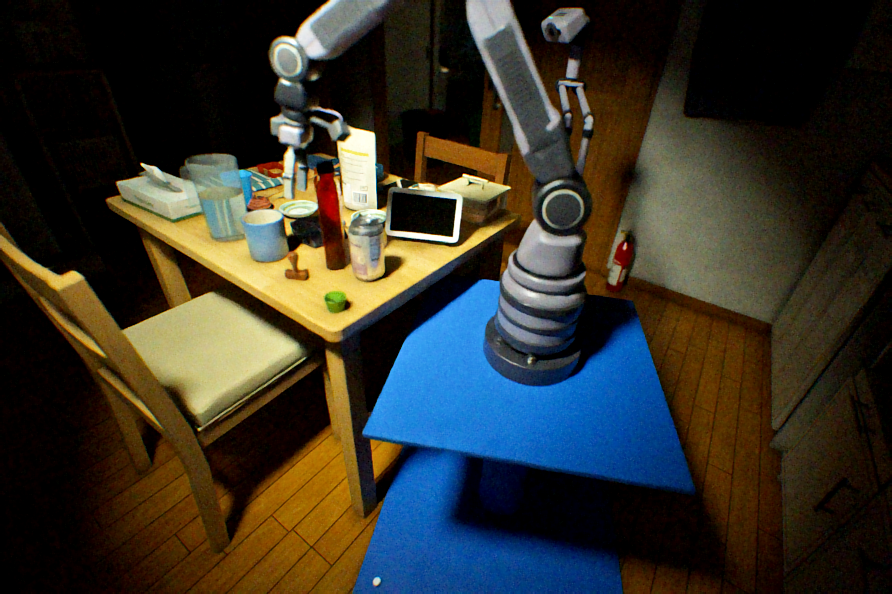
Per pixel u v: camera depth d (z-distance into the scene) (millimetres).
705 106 1662
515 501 1078
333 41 560
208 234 930
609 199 2130
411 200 943
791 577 937
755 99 1565
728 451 1361
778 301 1872
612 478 624
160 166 3343
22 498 1061
